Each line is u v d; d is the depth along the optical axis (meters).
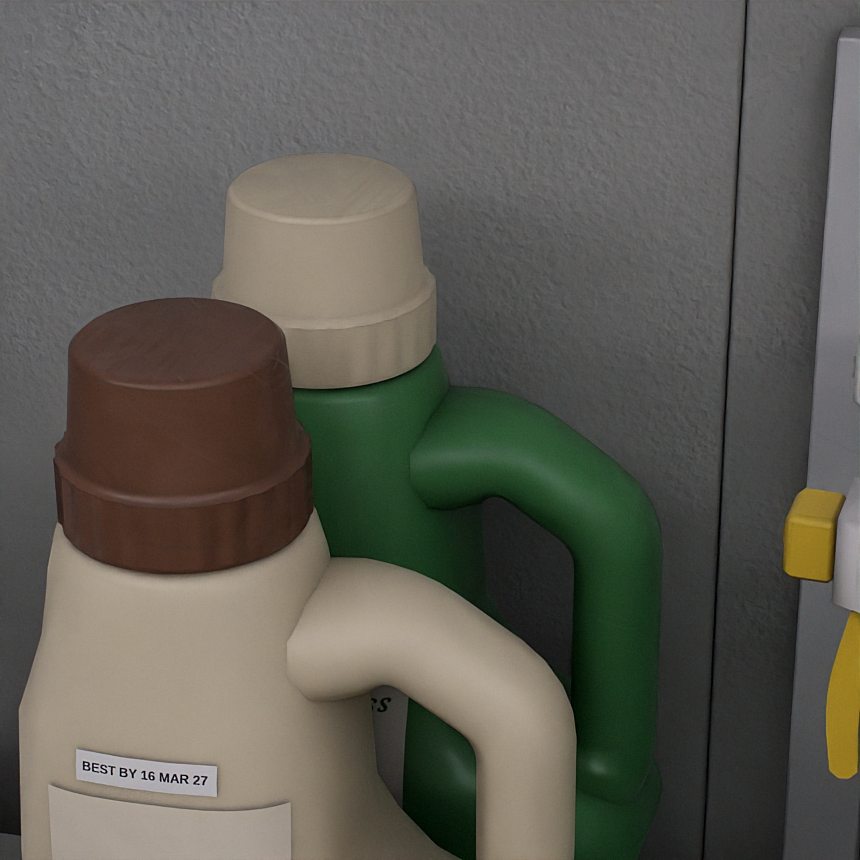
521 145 0.776
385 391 0.706
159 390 0.594
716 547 0.820
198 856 0.630
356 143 0.790
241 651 0.617
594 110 0.765
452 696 0.626
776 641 0.829
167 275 0.828
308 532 0.633
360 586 0.630
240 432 0.603
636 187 0.773
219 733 0.620
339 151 0.793
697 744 0.854
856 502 0.585
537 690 0.631
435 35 0.768
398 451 0.711
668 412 0.803
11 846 0.922
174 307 0.632
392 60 0.775
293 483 0.619
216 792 0.622
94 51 0.799
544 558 0.838
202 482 0.603
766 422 0.796
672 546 0.823
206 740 0.621
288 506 0.617
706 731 0.851
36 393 0.861
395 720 0.730
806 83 0.745
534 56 0.763
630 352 0.797
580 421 0.812
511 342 0.806
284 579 0.621
